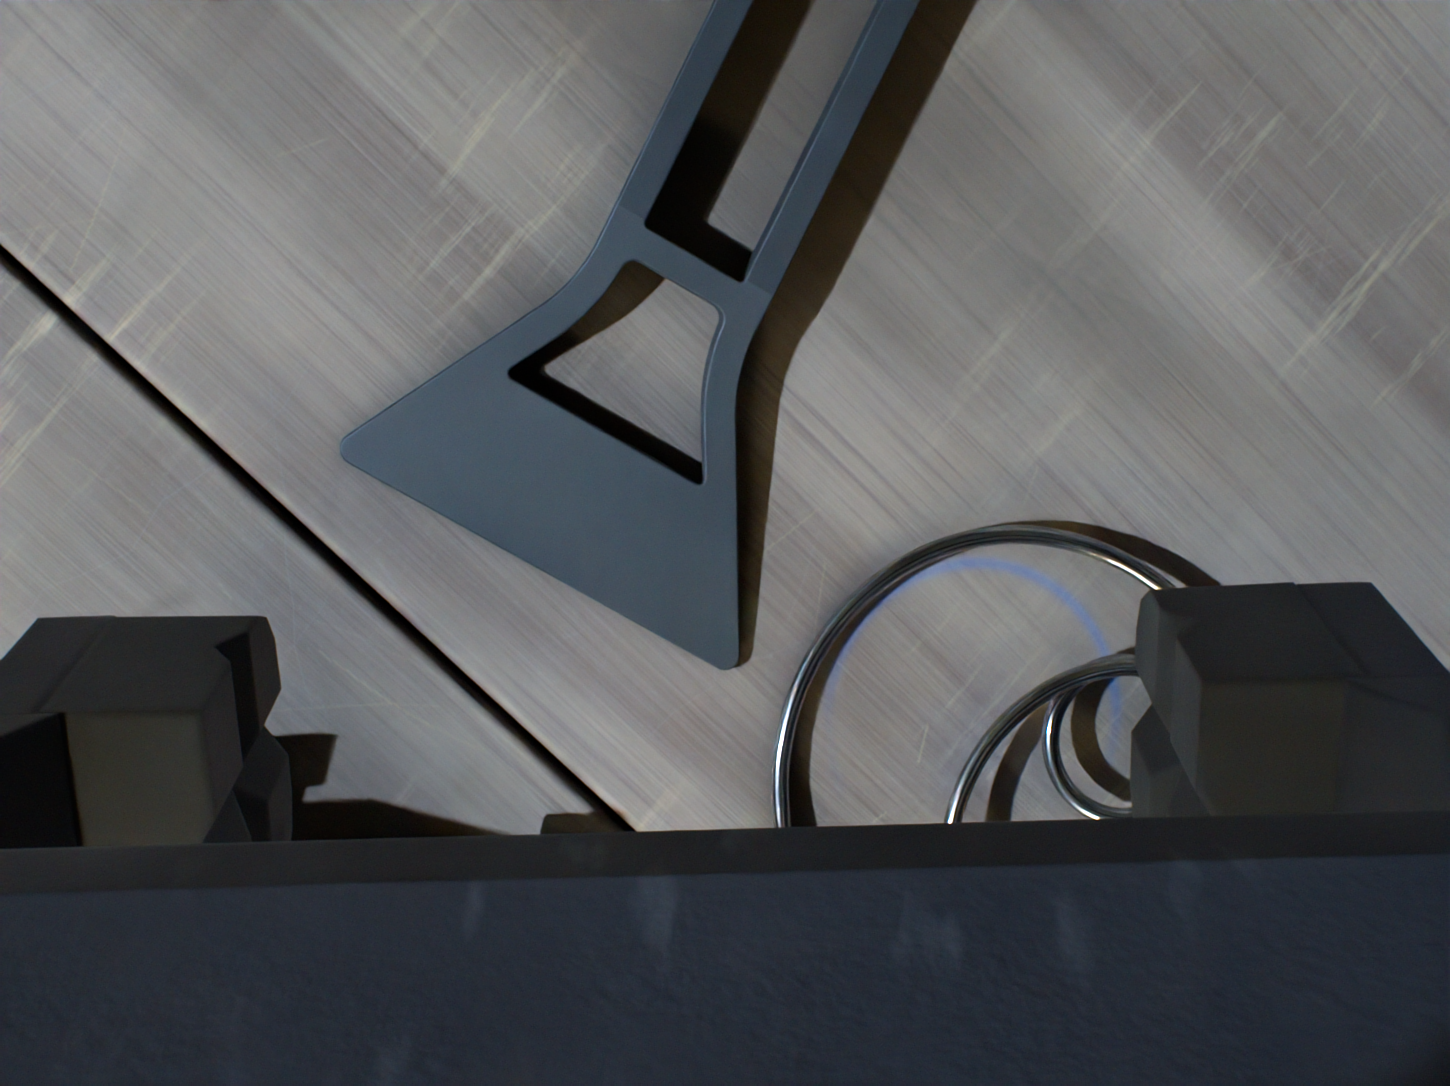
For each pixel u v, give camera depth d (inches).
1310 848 2.83
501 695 12.40
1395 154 12.54
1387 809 4.21
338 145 11.87
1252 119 12.42
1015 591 12.65
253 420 12.02
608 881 2.78
